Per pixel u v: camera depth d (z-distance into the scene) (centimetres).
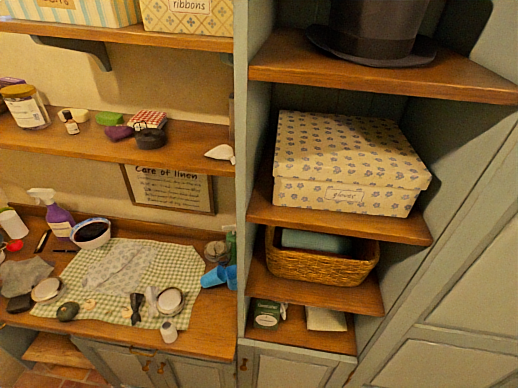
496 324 71.4
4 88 81.6
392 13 44.0
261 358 105.7
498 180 45.6
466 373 90.5
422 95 41.5
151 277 117.4
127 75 92.0
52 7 59.1
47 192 114.0
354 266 76.5
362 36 47.1
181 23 58.0
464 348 81.4
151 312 99.6
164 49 85.2
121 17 60.4
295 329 104.0
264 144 85.8
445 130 60.7
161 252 128.2
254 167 67.5
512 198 47.3
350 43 48.8
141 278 117.1
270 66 42.4
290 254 76.3
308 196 62.8
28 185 132.4
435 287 64.8
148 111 94.7
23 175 128.5
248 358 106.4
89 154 78.5
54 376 161.8
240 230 65.3
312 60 46.8
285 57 47.5
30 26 58.8
